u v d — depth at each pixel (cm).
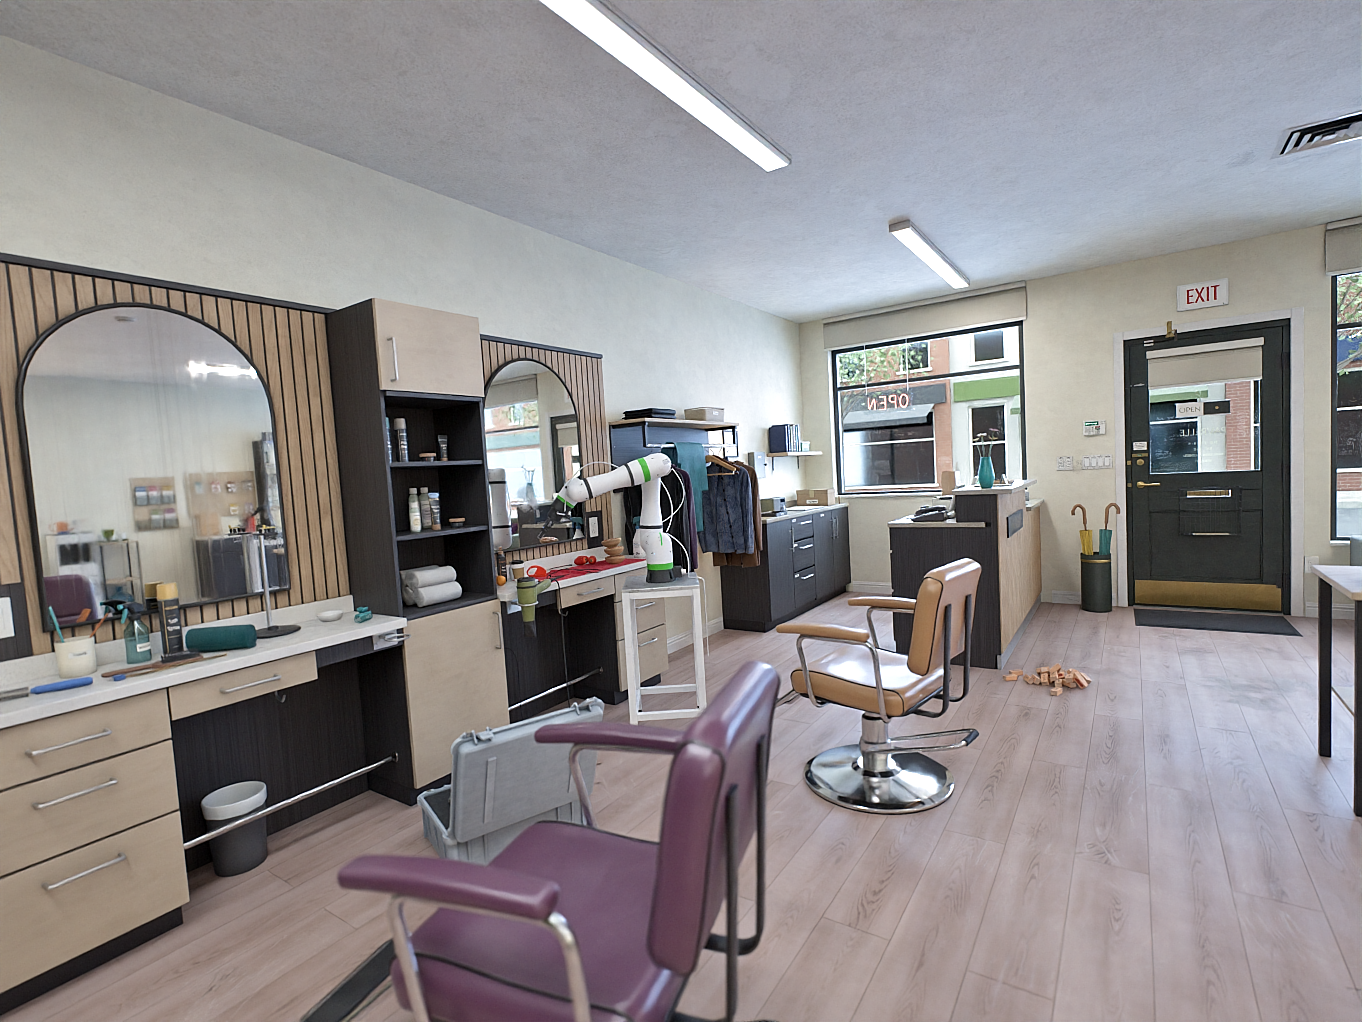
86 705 181.3
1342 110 295.2
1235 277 482.7
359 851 241.0
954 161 323.3
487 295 348.8
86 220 214.9
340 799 278.9
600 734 152.6
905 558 425.8
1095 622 494.8
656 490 351.9
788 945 181.1
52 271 206.4
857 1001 160.9
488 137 274.9
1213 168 350.0
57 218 209.1
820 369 666.8
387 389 259.8
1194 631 456.2
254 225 256.2
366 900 212.0
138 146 226.4
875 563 652.0
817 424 673.6
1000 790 257.3
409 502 292.9
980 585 401.7
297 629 247.0
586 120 266.3
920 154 313.7
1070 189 367.0
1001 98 268.3
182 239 236.6
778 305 593.3
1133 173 350.4
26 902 172.2
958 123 286.5
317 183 276.3
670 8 204.8
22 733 172.0
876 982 166.4
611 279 432.5
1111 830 226.1
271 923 203.4
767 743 131.5
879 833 232.7
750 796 120.9
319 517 273.2
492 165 299.4
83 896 181.5
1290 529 479.0
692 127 276.6
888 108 270.8
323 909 208.7
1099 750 286.1
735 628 537.2
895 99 264.3
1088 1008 155.0
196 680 204.0
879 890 201.9
